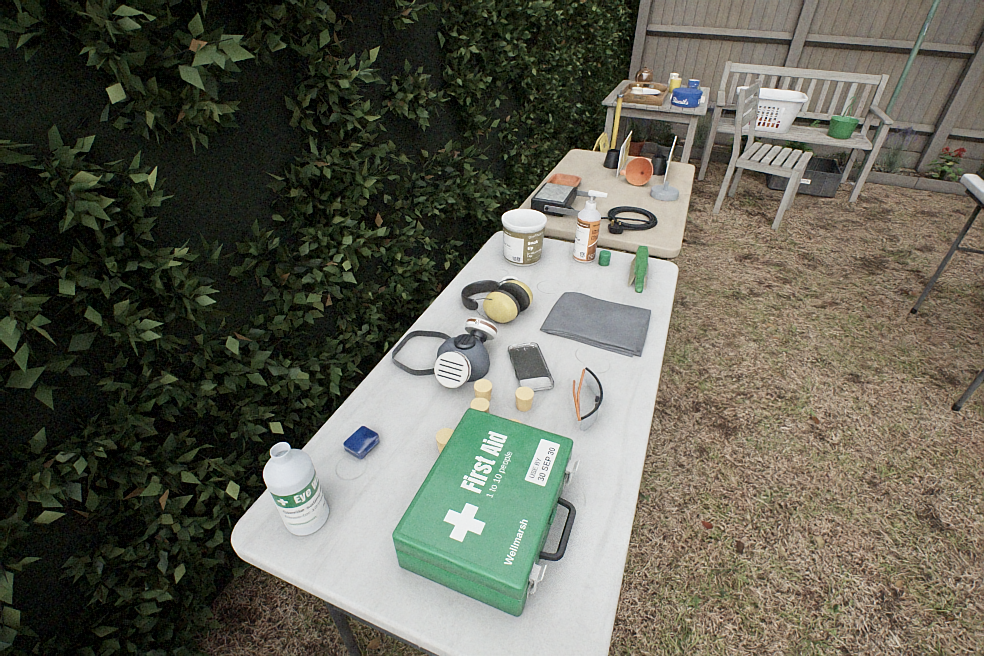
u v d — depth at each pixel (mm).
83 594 917
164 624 1109
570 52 3058
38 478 737
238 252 1133
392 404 999
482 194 2285
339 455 893
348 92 1333
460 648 641
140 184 862
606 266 1464
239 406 1118
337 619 1025
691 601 1377
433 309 1274
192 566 1071
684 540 1538
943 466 1768
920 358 2266
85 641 942
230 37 871
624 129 4148
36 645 886
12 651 832
